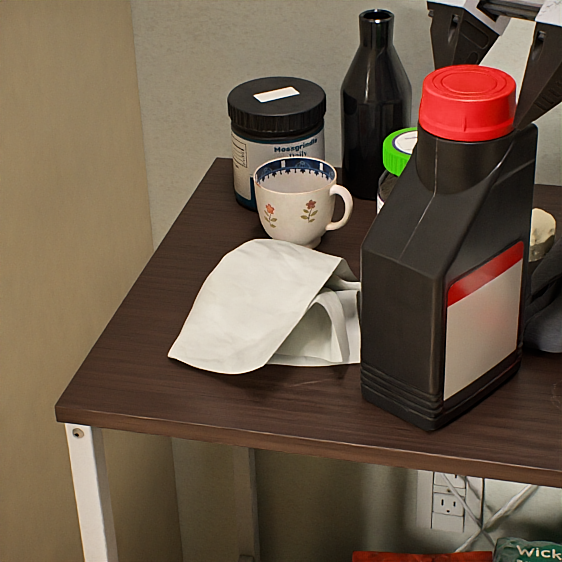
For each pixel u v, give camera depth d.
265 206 1.096
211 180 1.237
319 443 0.909
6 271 1.042
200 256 1.120
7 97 1.012
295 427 0.920
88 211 1.195
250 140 1.146
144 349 1.006
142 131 1.314
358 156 1.175
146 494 1.442
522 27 1.166
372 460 0.905
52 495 1.182
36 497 1.147
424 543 1.503
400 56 1.208
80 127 1.157
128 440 1.366
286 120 1.127
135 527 1.418
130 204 1.299
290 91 1.164
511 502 1.399
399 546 1.514
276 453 1.487
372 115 1.149
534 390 0.947
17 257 1.059
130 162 1.287
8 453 1.081
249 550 1.506
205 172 1.321
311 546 1.547
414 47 1.200
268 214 1.098
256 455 1.495
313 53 1.227
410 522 1.492
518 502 1.440
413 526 1.494
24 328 1.086
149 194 1.350
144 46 1.265
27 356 1.098
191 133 1.302
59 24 1.091
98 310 1.245
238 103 1.147
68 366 1.187
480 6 0.894
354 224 1.158
